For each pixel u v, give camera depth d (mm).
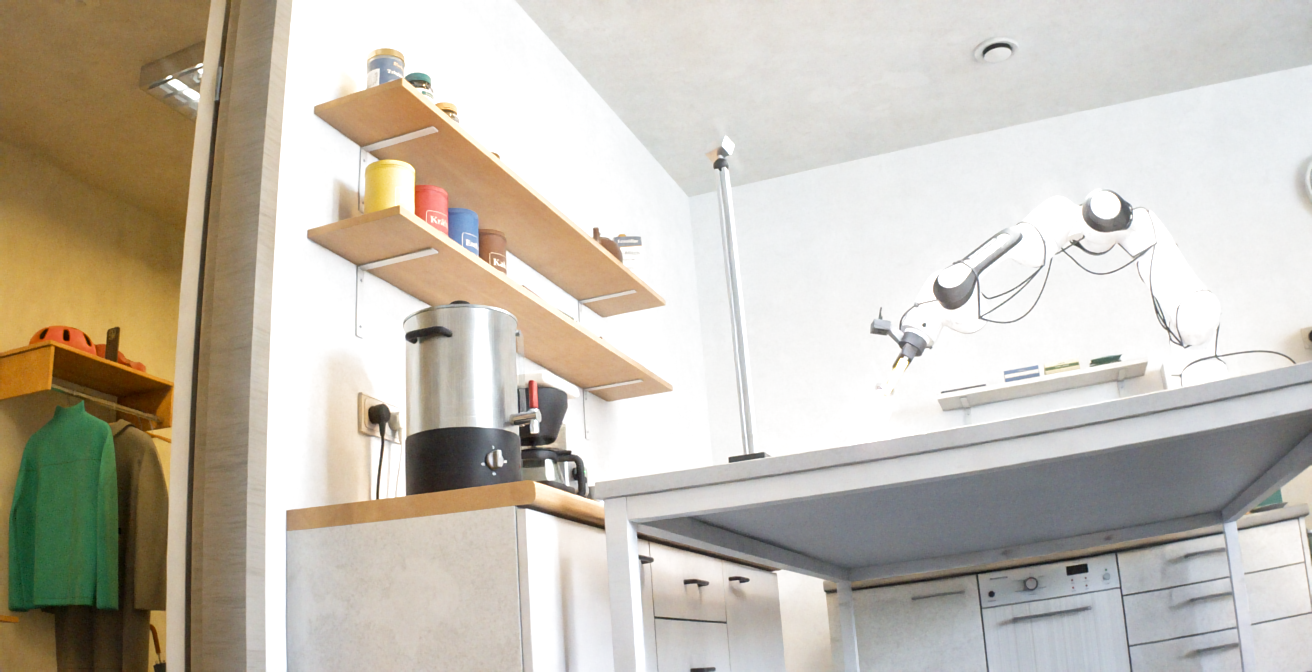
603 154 3845
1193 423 1432
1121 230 2387
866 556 3012
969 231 4255
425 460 1851
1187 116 4026
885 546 2798
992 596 3283
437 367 1898
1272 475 2181
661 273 4216
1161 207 3973
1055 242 2453
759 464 1661
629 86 3878
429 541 1759
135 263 4438
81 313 4096
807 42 3664
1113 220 2367
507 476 1870
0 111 3642
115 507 3446
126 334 4315
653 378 3217
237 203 1991
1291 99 3867
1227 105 3970
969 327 2467
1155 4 3481
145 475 3613
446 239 2187
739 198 4692
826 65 3812
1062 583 3213
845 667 3261
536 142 3295
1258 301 3724
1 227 3771
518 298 2505
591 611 1867
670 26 3532
